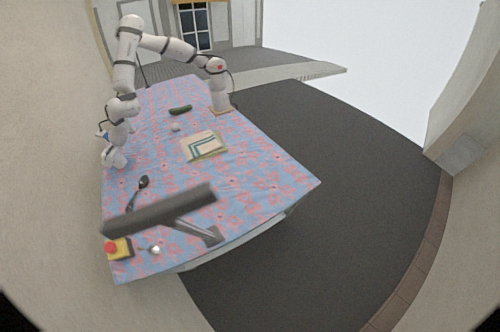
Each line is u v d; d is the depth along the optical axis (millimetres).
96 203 441
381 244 742
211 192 174
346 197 1120
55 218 200
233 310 466
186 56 555
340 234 871
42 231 132
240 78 3225
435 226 704
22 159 164
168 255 300
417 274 448
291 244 847
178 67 4484
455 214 651
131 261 257
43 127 286
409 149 1528
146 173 528
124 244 269
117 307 148
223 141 692
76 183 379
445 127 1137
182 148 647
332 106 2324
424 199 958
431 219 769
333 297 500
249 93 2614
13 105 153
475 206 479
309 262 729
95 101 795
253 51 6261
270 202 464
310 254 776
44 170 241
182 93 1099
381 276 541
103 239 346
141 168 545
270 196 482
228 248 669
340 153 1532
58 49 393
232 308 477
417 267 492
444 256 423
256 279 649
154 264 269
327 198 1130
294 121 1982
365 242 784
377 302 391
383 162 1396
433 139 1337
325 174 1327
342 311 403
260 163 596
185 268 546
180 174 540
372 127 1901
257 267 718
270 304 505
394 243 719
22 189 132
